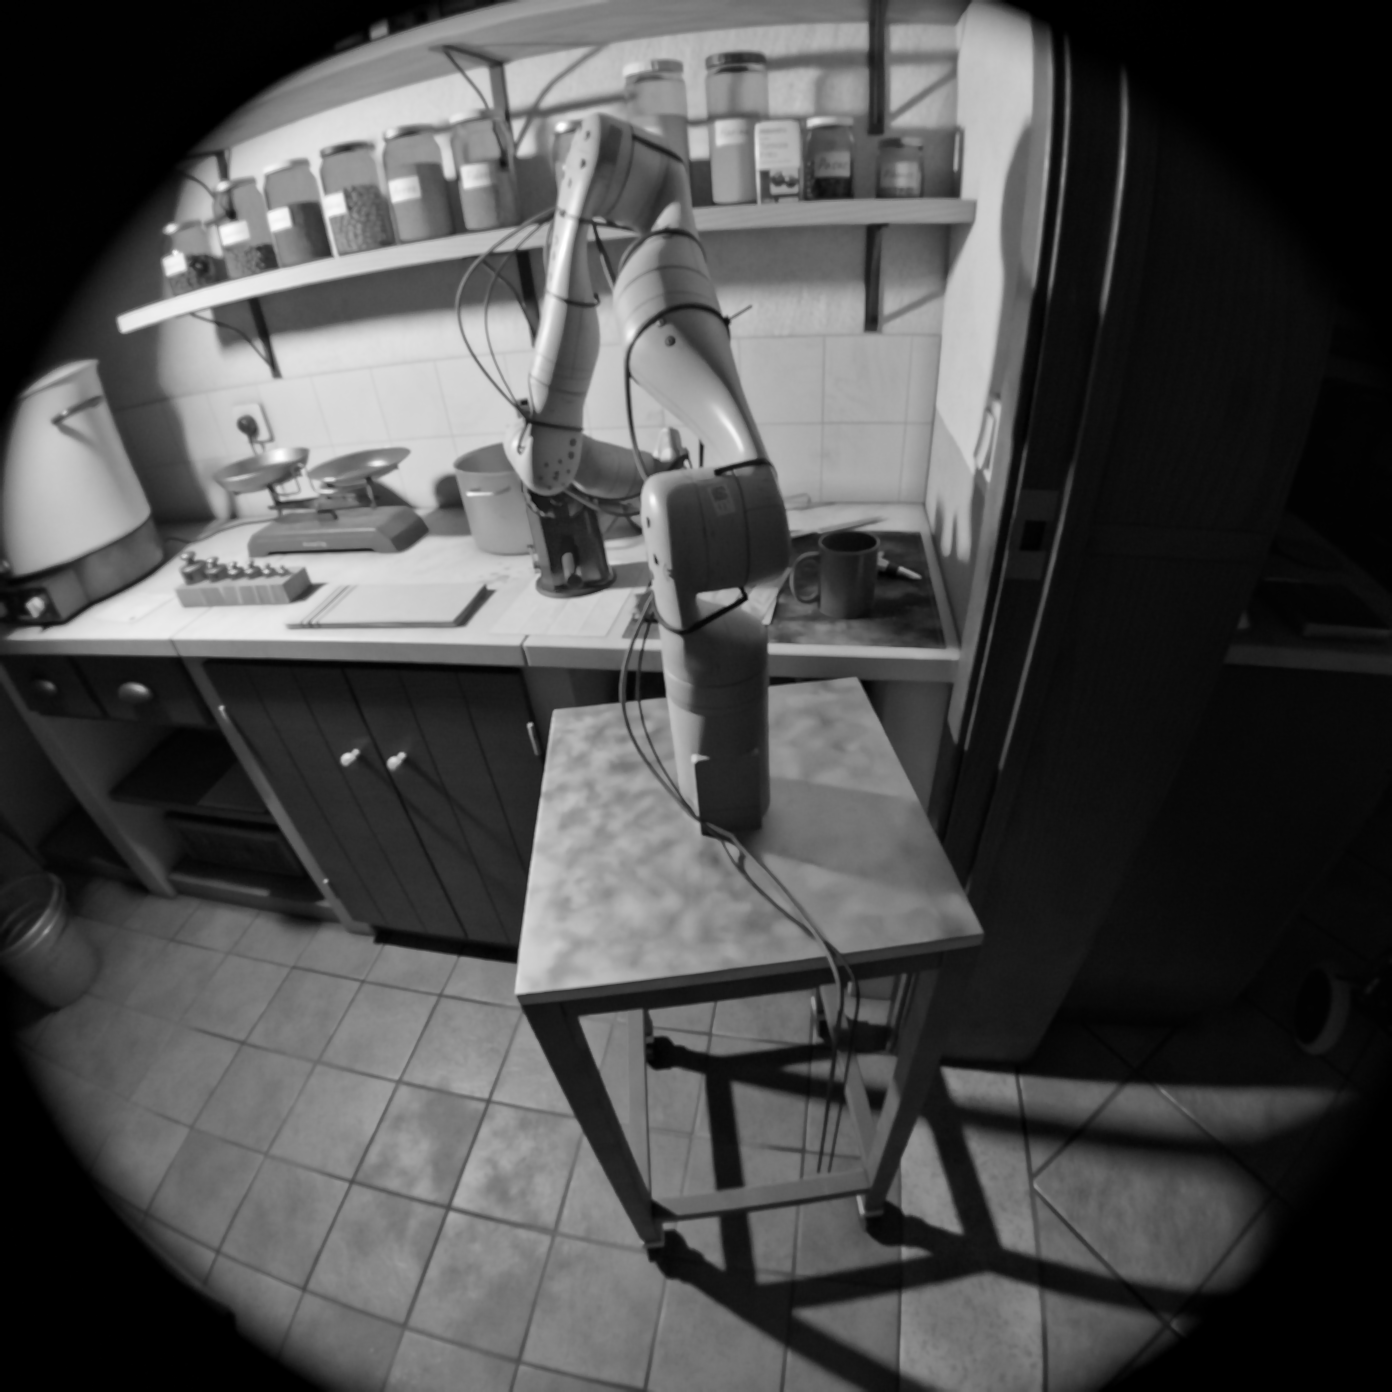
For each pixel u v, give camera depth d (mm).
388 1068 1311
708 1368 895
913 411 1174
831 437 1226
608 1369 897
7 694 1657
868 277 1058
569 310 666
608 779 718
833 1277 990
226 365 1308
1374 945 1337
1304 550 946
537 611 1005
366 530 1215
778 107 929
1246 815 906
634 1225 919
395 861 1328
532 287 1144
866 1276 986
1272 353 498
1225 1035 1237
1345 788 847
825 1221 1059
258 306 1218
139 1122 1194
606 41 881
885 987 1352
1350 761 820
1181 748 761
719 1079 1272
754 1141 1175
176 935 1592
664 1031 1358
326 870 1398
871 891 581
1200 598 643
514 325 1194
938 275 1041
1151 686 713
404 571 1166
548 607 1013
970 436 849
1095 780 803
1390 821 1623
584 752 758
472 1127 1214
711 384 509
